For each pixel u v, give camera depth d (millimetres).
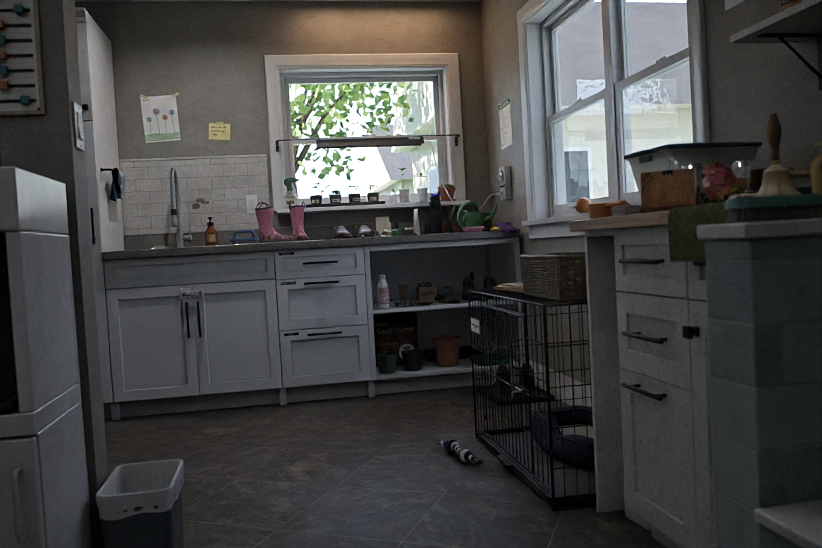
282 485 2661
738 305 1161
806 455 1150
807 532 1033
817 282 1145
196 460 3050
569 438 2650
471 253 4816
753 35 1843
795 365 1142
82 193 1833
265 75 4549
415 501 2418
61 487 1545
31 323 1426
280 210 4430
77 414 1701
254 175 4560
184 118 4485
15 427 1399
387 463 2861
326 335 4075
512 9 4182
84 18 3796
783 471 1143
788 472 1145
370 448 3089
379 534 2156
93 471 1792
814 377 1149
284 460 2981
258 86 4559
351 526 2230
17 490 1374
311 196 4518
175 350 3941
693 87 2430
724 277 1193
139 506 1729
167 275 3923
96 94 3936
